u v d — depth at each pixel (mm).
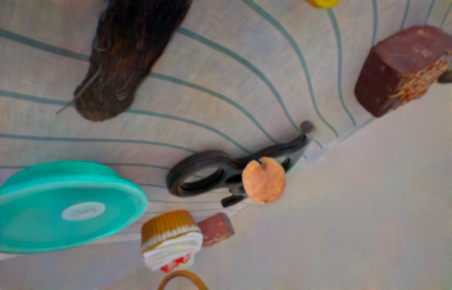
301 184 415
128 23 62
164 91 104
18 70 68
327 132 242
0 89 70
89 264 271
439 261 281
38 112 83
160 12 63
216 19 86
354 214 355
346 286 341
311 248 384
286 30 105
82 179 96
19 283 226
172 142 138
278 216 429
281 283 402
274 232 428
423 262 292
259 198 177
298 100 162
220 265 484
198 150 159
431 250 289
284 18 98
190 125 132
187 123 130
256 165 177
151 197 188
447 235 282
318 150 280
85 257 244
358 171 363
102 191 109
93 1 63
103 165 127
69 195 100
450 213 285
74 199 104
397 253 312
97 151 116
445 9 146
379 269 321
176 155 152
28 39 63
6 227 99
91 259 258
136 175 151
